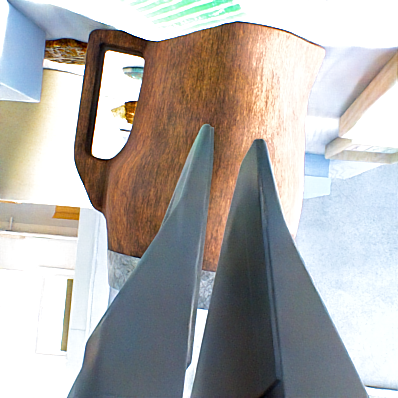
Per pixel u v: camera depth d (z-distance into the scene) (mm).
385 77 494
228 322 181
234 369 170
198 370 197
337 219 2364
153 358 139
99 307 2384
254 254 172
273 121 426
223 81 418
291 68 438
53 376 5512
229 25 420
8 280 5552
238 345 171
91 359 135
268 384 150
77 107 608
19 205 5567
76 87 622
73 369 2527
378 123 739
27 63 466
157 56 442
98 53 468
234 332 175
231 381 171
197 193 169
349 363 154
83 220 2542
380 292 2349
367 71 528
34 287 5542
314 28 427
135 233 421
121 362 136
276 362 148
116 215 434
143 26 367
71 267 5532
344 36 439
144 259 152
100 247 2391
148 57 455
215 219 406
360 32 427
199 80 420
